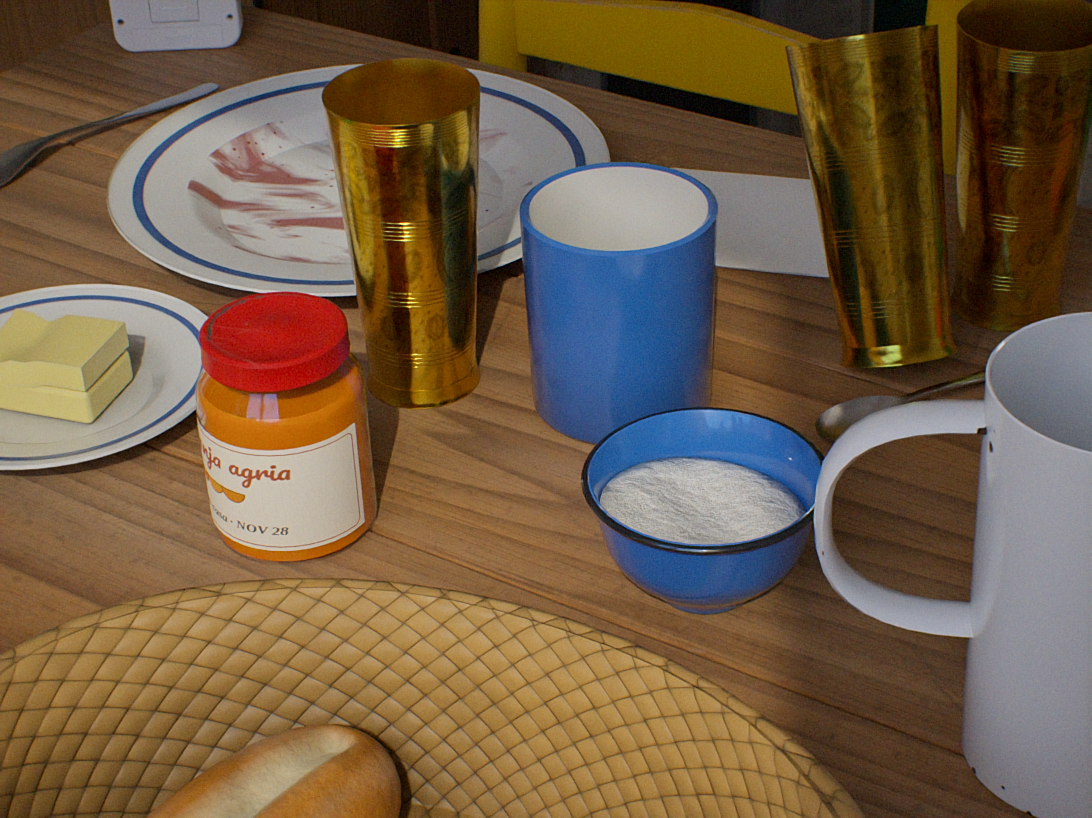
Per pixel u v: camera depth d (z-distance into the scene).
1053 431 0.702
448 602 0.687
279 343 0.797
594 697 0.671
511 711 0.689
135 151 1.100
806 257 1.016
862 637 0.782
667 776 0.660
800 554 0.778
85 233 1.069
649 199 0.906
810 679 0.764
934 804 0.709
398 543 0.841
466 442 0.899
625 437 0.811
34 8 1.838
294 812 0.644
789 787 0.614
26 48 1.870
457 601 0.687
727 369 0.940
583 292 0.849
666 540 0.750
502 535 0.843
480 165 1.106
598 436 0.887
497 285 1.010
